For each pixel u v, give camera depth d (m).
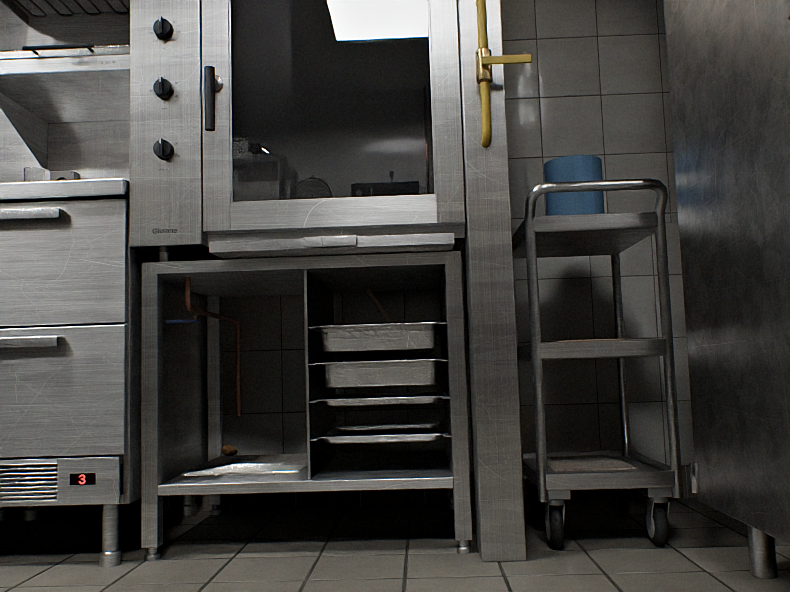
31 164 2.565
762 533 1.492
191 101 1.828
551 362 2.442
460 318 1.810
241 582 1.575
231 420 2.459
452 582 1.527
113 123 2.569
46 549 1.939
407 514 2.258
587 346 1.756
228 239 1.838
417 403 1.862
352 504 2.409
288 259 1.839
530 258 1.779
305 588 1.517
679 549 1.737
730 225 1.363
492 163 1.763
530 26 2.552
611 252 2.156
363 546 1.864
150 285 1.844
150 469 1.801
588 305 2.455
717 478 1.464
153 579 1.620
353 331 1.871
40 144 2.523
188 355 2.240
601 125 2.511
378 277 2.053
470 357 1.814
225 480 1.841
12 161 2.569
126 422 1.764
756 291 1.267
